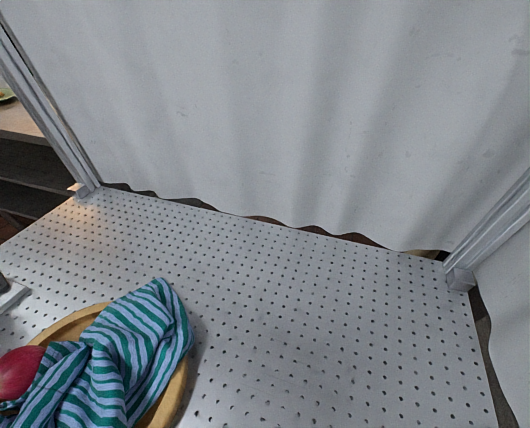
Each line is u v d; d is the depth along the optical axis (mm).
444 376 445
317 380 442
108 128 683
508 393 417
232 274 602
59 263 629
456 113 411
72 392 378
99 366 371
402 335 497
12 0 520
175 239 693
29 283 588
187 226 722
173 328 463
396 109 443
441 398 422
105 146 774
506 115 389
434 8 340
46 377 378
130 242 679
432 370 452
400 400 428
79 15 500
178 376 419
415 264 620
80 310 504
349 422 400
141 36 495
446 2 336
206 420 402
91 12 476
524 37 323
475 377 444
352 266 617
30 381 385
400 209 572
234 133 558
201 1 407
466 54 366
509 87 361
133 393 409
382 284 580
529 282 445
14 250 661
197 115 570
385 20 360
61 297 561
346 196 591
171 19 455
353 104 456
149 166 726
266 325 513
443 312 530
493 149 432
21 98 627
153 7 453
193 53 474
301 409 412
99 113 654
